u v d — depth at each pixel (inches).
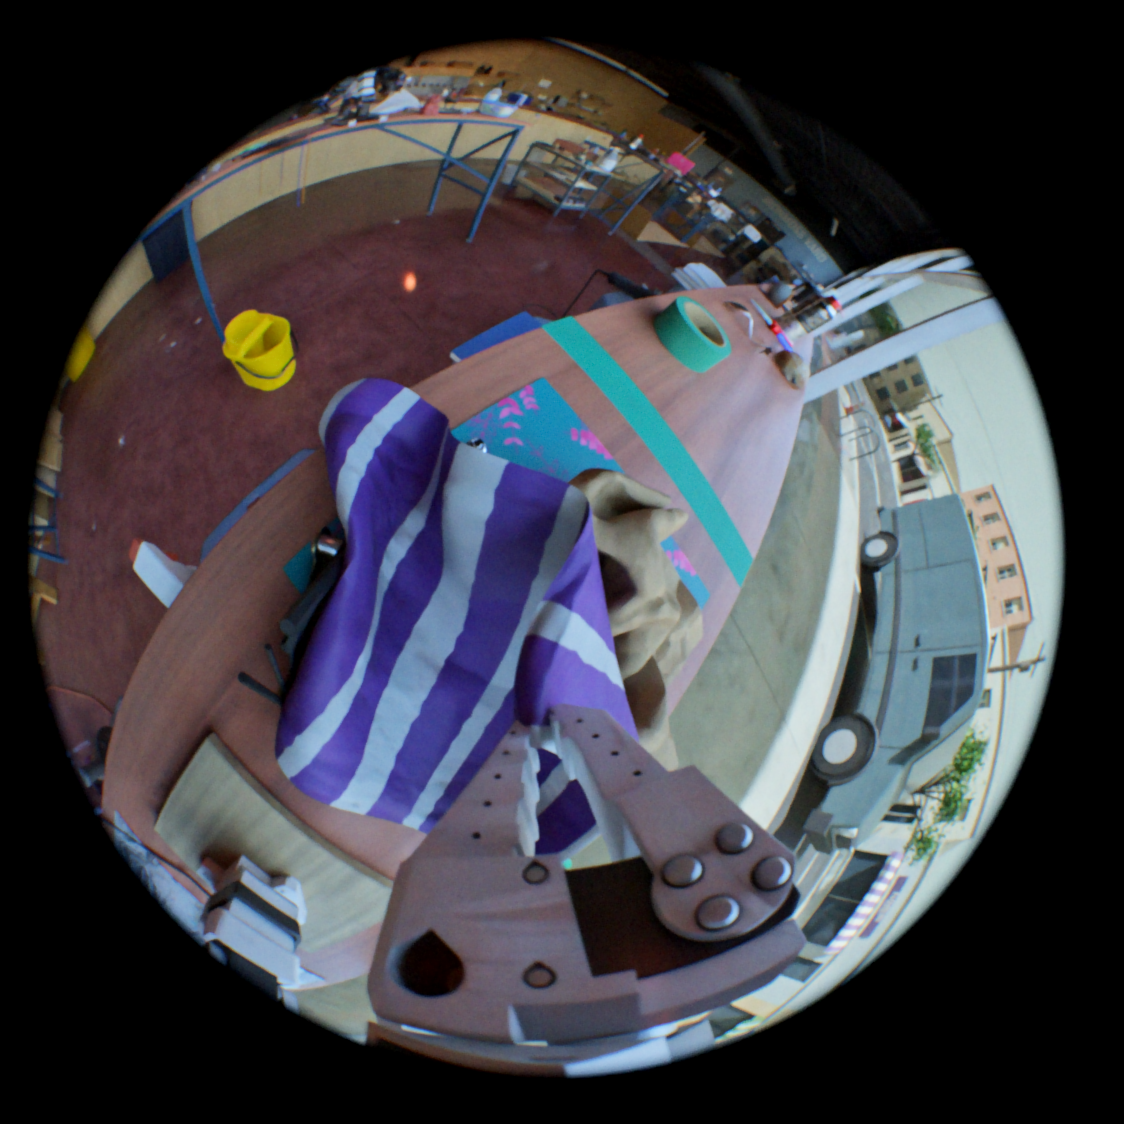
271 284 36.80
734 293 21.20
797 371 19.56
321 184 39.02
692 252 123.35
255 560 5.79
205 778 3.50
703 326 13.27
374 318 47.60
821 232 152.53
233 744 4.62
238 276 31.60
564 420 9.81
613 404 10.85
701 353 12.28
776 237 213.09
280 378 37.50
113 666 15.65
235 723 4.81
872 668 95.86
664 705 6.85
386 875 5.45
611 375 11.09
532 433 9.27
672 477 11.47
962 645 49.66
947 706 43.79
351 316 45.57
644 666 7.61
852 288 74.66
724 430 13.79
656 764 2.51
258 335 29.20
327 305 43.34
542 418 9.49
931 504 103.85
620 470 10.40
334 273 43.91
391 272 49.79
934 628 71.32
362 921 4.09
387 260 49.56
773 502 14.90
